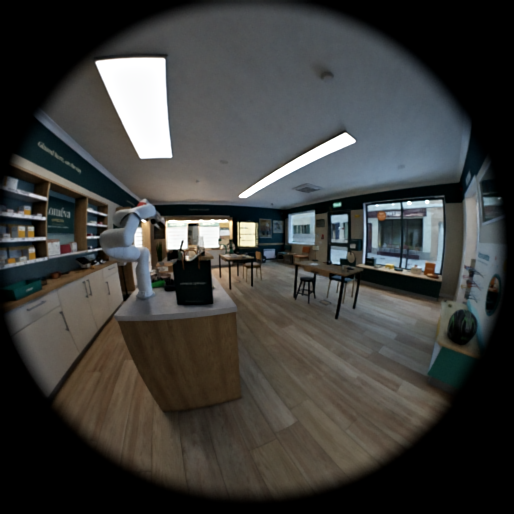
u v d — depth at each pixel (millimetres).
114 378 738
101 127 904
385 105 729
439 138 712
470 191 744
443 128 557
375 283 3083
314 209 5762
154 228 5318
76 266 1296
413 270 2292
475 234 997
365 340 1352
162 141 1566
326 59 496
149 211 743
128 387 712
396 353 962
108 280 1743
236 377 814
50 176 690
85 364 717
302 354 1362
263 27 322
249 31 353
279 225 7584
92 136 962
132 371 900
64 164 859
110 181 2209
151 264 4929
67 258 1112
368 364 977
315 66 585
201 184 3761
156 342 606
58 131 570
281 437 494
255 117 1346
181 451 351
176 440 416
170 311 653
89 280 1235
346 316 2018
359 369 957
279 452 390
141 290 756
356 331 1580
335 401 702
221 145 1964
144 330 581
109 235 465
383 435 296
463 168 802
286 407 739
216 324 734
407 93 478
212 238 6268
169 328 635
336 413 594
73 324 788
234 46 467
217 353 747
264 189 4432
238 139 1825
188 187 3899
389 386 640
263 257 7034
